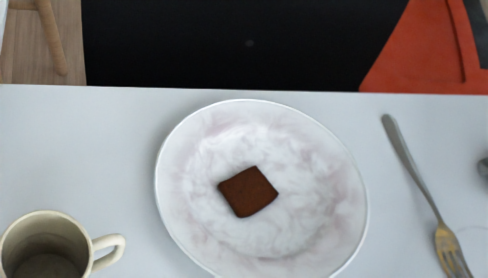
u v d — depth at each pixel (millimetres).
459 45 1162
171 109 781
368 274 688
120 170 738
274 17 929
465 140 775
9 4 1432
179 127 746
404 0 878
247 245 693
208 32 952
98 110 777
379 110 792
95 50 956
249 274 664
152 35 951
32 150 746
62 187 725
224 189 718
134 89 794
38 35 1782
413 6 1215
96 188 726
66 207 713
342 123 780
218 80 1019
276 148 753
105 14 913
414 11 1208
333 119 783
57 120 768
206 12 927
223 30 950
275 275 665
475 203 734
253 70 1001
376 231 713
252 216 709
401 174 749
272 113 762
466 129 783
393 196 735
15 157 741
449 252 704
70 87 791
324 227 699
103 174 735
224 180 724
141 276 677
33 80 1708
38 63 1736
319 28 932
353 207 706
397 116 788
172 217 691
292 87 1015
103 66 981
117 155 747
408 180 746
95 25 923
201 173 733
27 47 1761
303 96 798
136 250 691
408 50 1159
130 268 681
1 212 707
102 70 986
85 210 712
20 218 601
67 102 781
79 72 1726
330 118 783
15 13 1818
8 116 768
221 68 1001
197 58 987
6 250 609
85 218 707
